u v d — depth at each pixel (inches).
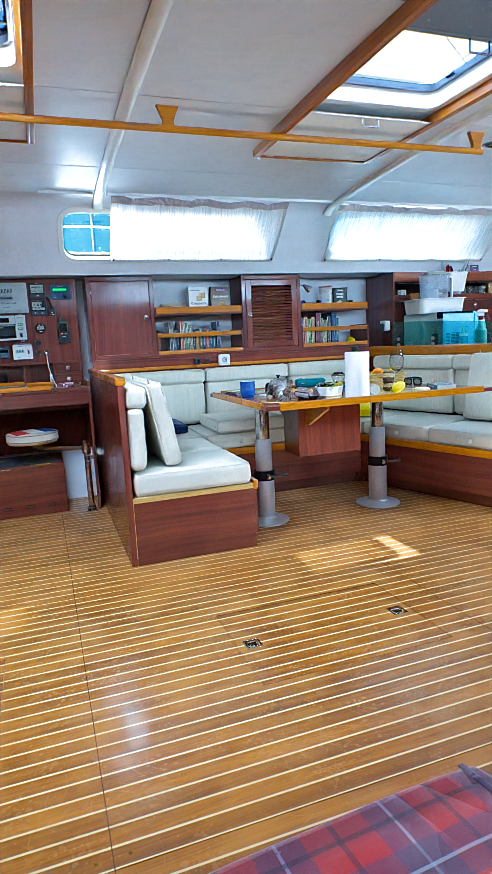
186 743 60.22
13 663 77.34
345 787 53.31
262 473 129.52
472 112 105.65
